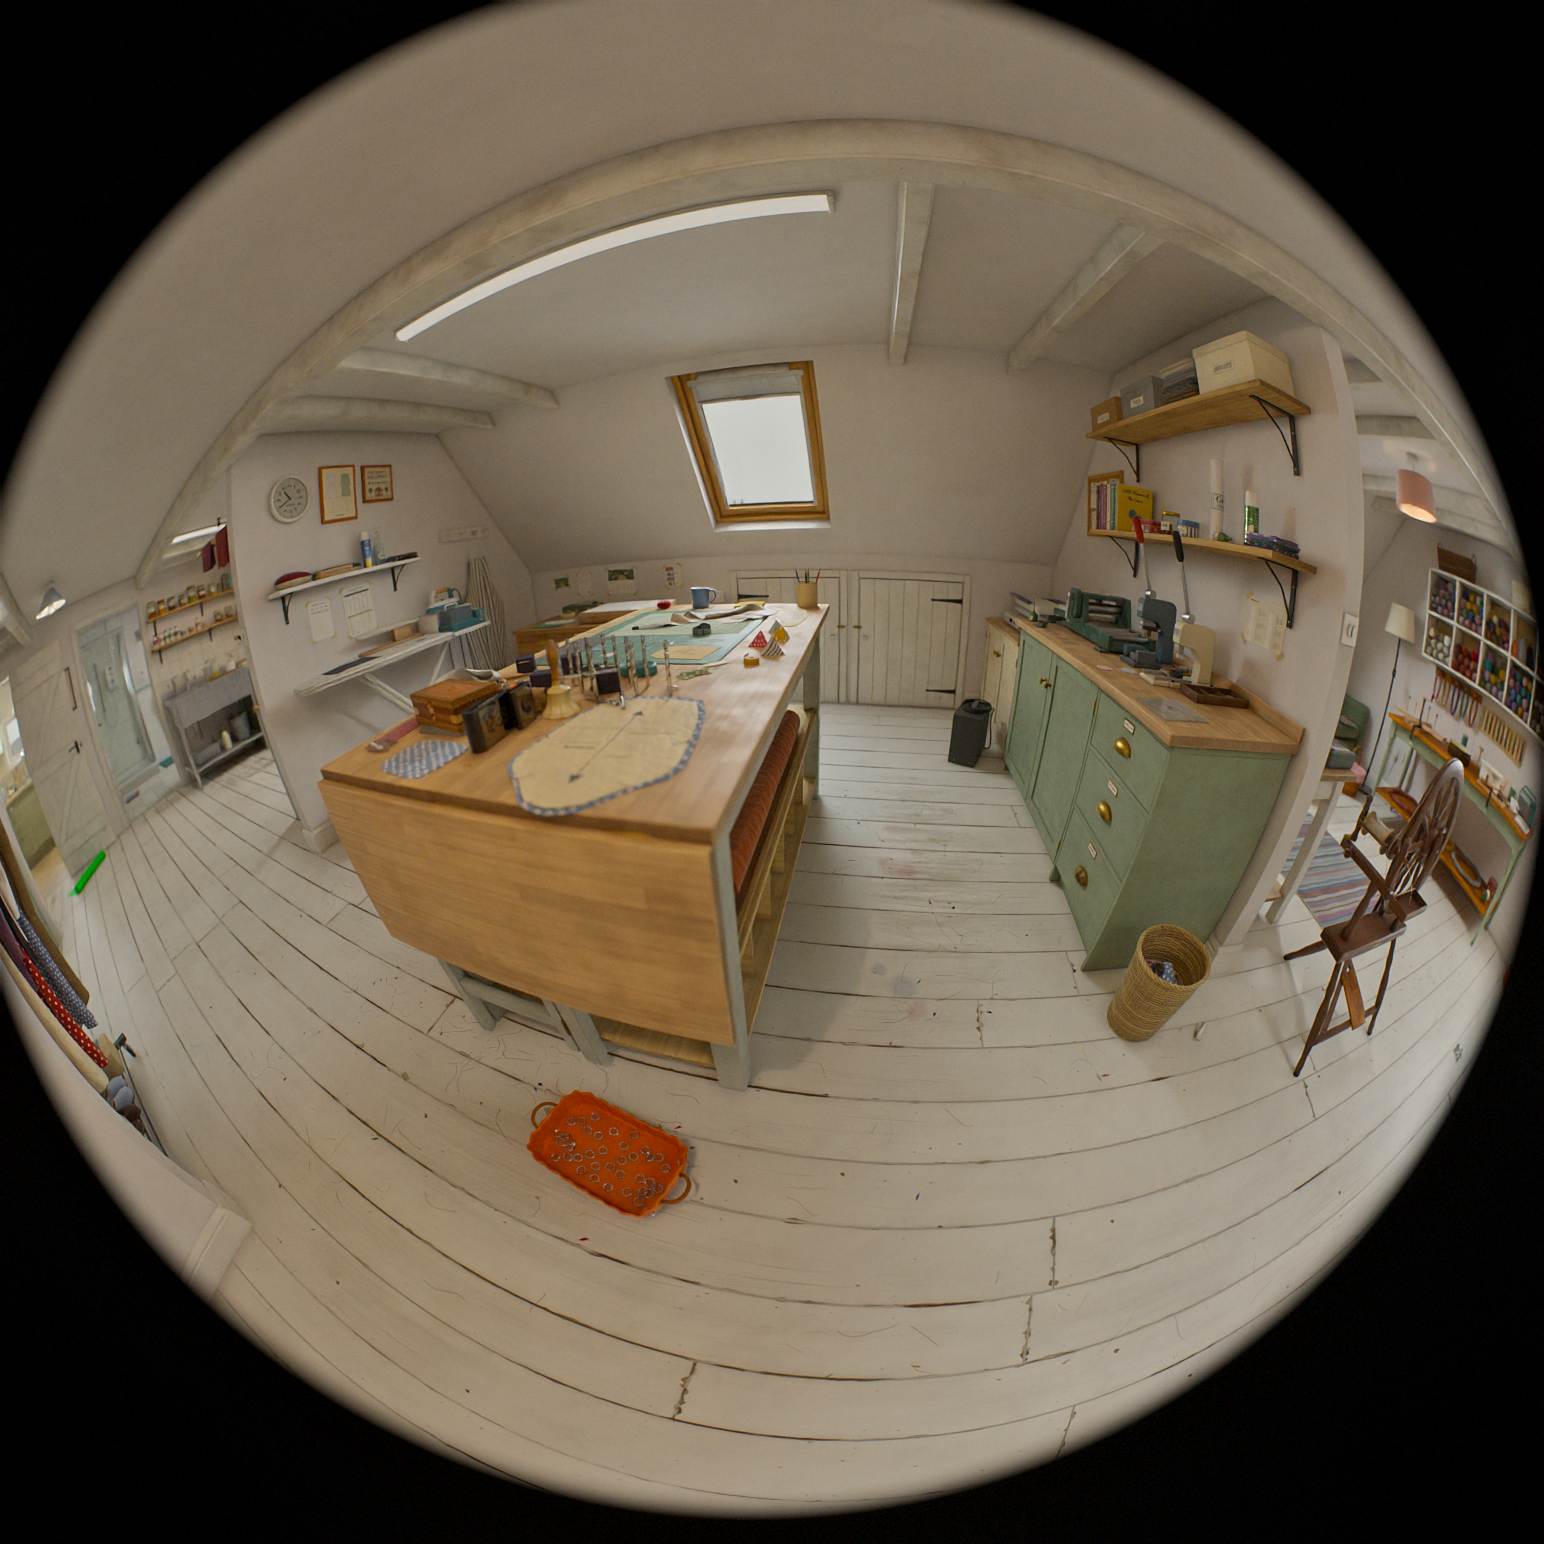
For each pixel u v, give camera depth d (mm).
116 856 1421
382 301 678
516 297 1068
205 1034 753
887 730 3128
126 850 1531
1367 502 1071
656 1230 679
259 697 1592
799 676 1617
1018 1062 1016
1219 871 1002
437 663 2576
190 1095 487
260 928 1355
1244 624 1039
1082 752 1490
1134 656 1437
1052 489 2317
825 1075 1080
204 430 808
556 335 1470
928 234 817
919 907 1653
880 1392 246
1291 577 766
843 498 2750
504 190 492
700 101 313
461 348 1336
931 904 1660
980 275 1002
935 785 2453
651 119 357
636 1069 1107
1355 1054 414
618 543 3343
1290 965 917
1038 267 846
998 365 1735
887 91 252
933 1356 315
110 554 987
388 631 2389
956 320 1411
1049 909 1544
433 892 788
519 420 2364
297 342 720
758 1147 894
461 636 3029
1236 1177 399
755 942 1396
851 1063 1108
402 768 768
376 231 435
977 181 432
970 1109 918
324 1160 599
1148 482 1517
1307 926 1022
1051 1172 689
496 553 3264
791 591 3350
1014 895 1644
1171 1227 389
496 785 705
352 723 2184
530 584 3730
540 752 803
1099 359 1418
